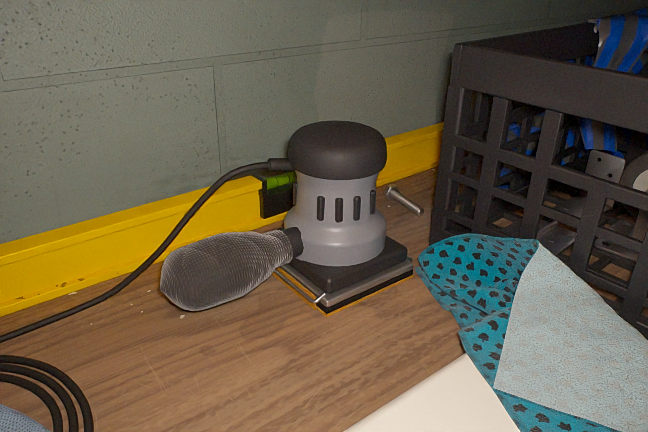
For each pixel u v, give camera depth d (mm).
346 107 703
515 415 317
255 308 451
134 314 441
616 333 370
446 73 797
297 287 457
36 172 500
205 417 349
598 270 500
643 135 661
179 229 444
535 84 406
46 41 465
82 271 472
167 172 581
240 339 416
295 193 465
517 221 580
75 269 467
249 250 415
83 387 369
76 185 527
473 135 515
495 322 386
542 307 394
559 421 314
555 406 321
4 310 434
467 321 435
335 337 421
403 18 705
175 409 354
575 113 389
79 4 470
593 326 377
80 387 369
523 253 439
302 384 376
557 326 378
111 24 492
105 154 533
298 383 377
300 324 434
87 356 396
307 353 404
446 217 511
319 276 444
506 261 468
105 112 518
